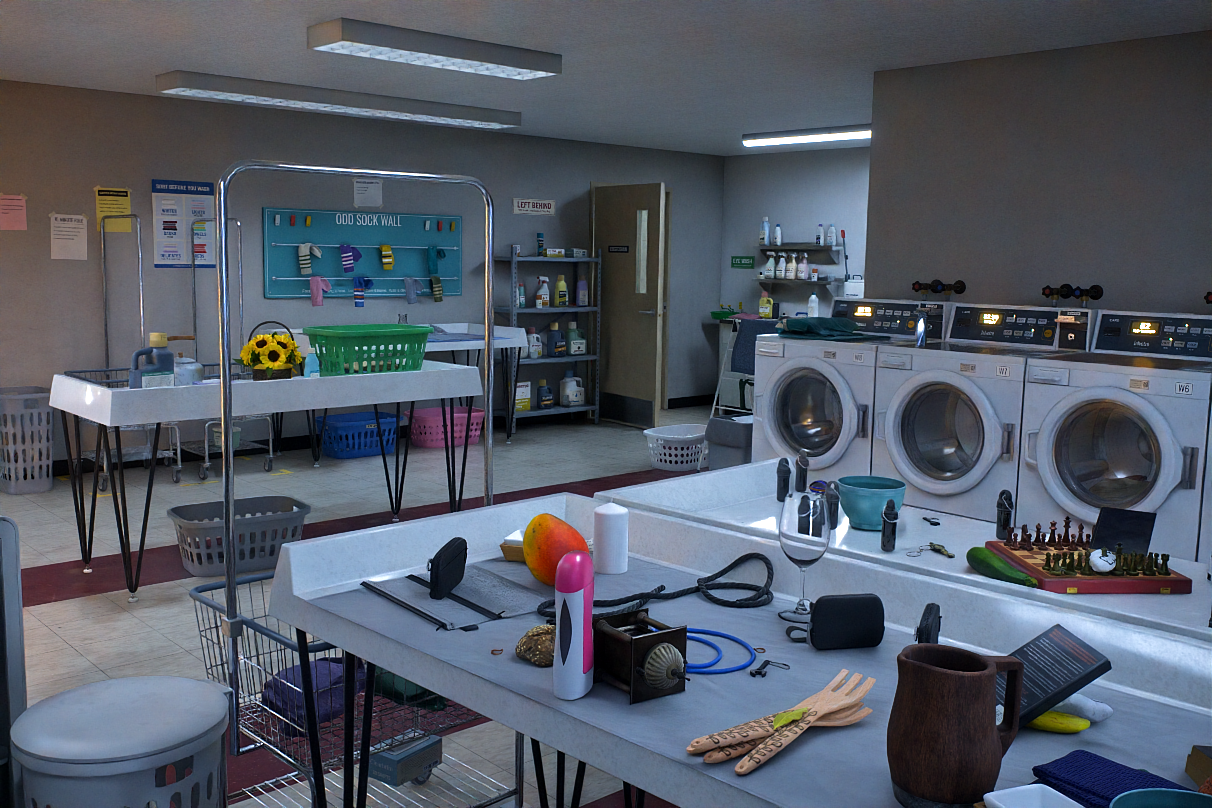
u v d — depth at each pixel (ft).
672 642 5.416
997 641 6.157
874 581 6.760
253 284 26.425
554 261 32.389
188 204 25.198
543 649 5.820
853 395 16.656
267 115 26.216
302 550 7.086
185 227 25.208
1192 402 13.164
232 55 19.150
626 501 8.557
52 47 18.696
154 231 24.764
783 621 6.589
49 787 6.926
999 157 17.988
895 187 19.426
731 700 5.403
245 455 26.735
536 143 31.509
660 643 5.367
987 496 15.178
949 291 18.394
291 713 8.367
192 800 8.066
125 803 6.955
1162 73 16.083
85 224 23.799
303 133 26.857
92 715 7.373
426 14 15.530
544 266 32.165
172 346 25.311
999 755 4.291
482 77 21.058
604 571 7.484
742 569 7.387
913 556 8.084
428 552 7.684
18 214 22.924
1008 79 17.784
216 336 25.964
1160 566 7.584
